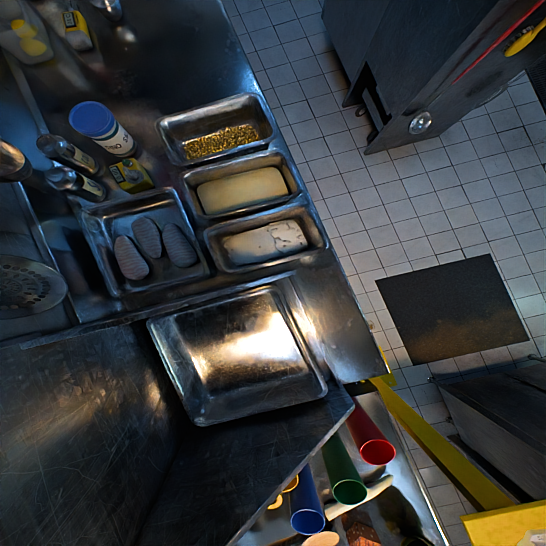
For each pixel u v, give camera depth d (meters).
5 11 0.427
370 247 1.306
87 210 0.400
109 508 0.208
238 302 0.416
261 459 0.275
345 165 1.309
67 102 0.440
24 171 0.268
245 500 0.230
